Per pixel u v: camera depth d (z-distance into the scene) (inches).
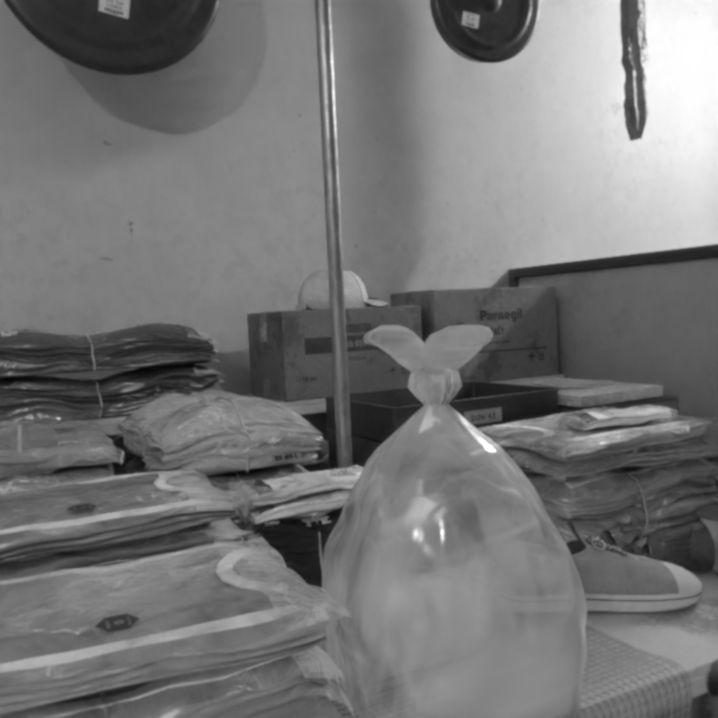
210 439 49.62
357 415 64.76
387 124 89.08
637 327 79.77
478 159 95.00
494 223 96.38
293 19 83.45
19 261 71.86
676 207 110.90
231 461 50.22
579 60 101.86
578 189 102.43
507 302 83.28
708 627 37.99
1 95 70.73
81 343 65.17
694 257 71.95
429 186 91.91
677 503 53.24
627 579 40.14
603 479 50.62
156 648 23.82
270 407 53.23
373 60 88.01
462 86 93.61
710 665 34.25
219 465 49.75
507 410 64.74
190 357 68.47
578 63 101.79
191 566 31.37
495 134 96.04
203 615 25.84
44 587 29.37
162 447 48.72
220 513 36.61
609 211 105.06
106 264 75.41
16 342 62.21
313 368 72.98
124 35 63.52
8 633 24.93
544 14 98.98
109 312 75.68
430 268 92.32
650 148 108.21
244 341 82.06
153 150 77.13
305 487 41.59
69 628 25.17
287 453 52.40
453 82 93.00
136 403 66.49
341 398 48.21
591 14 102.57
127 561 33.58
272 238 83.13
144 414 57.25
